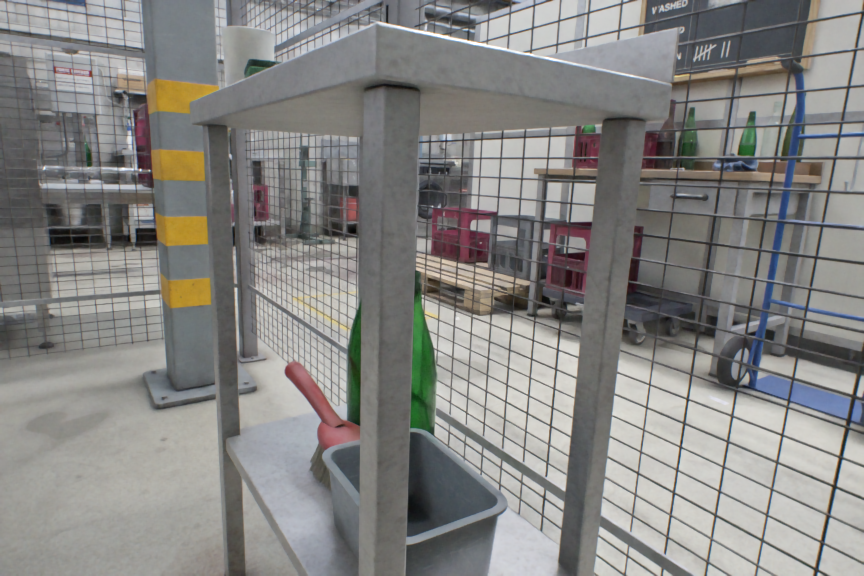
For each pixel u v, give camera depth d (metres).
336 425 0.822
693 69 2.662
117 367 2.014
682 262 2.816
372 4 1.114
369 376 0.427
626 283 0.568
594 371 0.579
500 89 0.408
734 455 1.528
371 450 0.435
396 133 0.382
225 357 0.890
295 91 0.466
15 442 1.457
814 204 2.300
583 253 3.010
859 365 0.478
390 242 0.397
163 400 1.697
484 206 4.097
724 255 2.633
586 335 0.583
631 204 0.547
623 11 2.973
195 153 1.658
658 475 1.410
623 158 0.527
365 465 0.447
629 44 0.556
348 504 0.634
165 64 1.568
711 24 2.571
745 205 1.983
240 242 2.043
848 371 2.262
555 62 0.434
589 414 0.590
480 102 0.450
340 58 0.389
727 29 2.513
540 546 0.677
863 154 2.145
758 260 0.543
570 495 0.624
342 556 0.647
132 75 4.850
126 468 1.353
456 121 0.621
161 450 1.444
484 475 1.380
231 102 0.634
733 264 2.037
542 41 3.476
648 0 2.827
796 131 1.831
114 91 4.764
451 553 0.569
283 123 0.739
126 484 1.286
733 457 1.517
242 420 1.630
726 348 1.964
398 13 0.994
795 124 0.502
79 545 1.077
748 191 1.972
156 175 1.693
